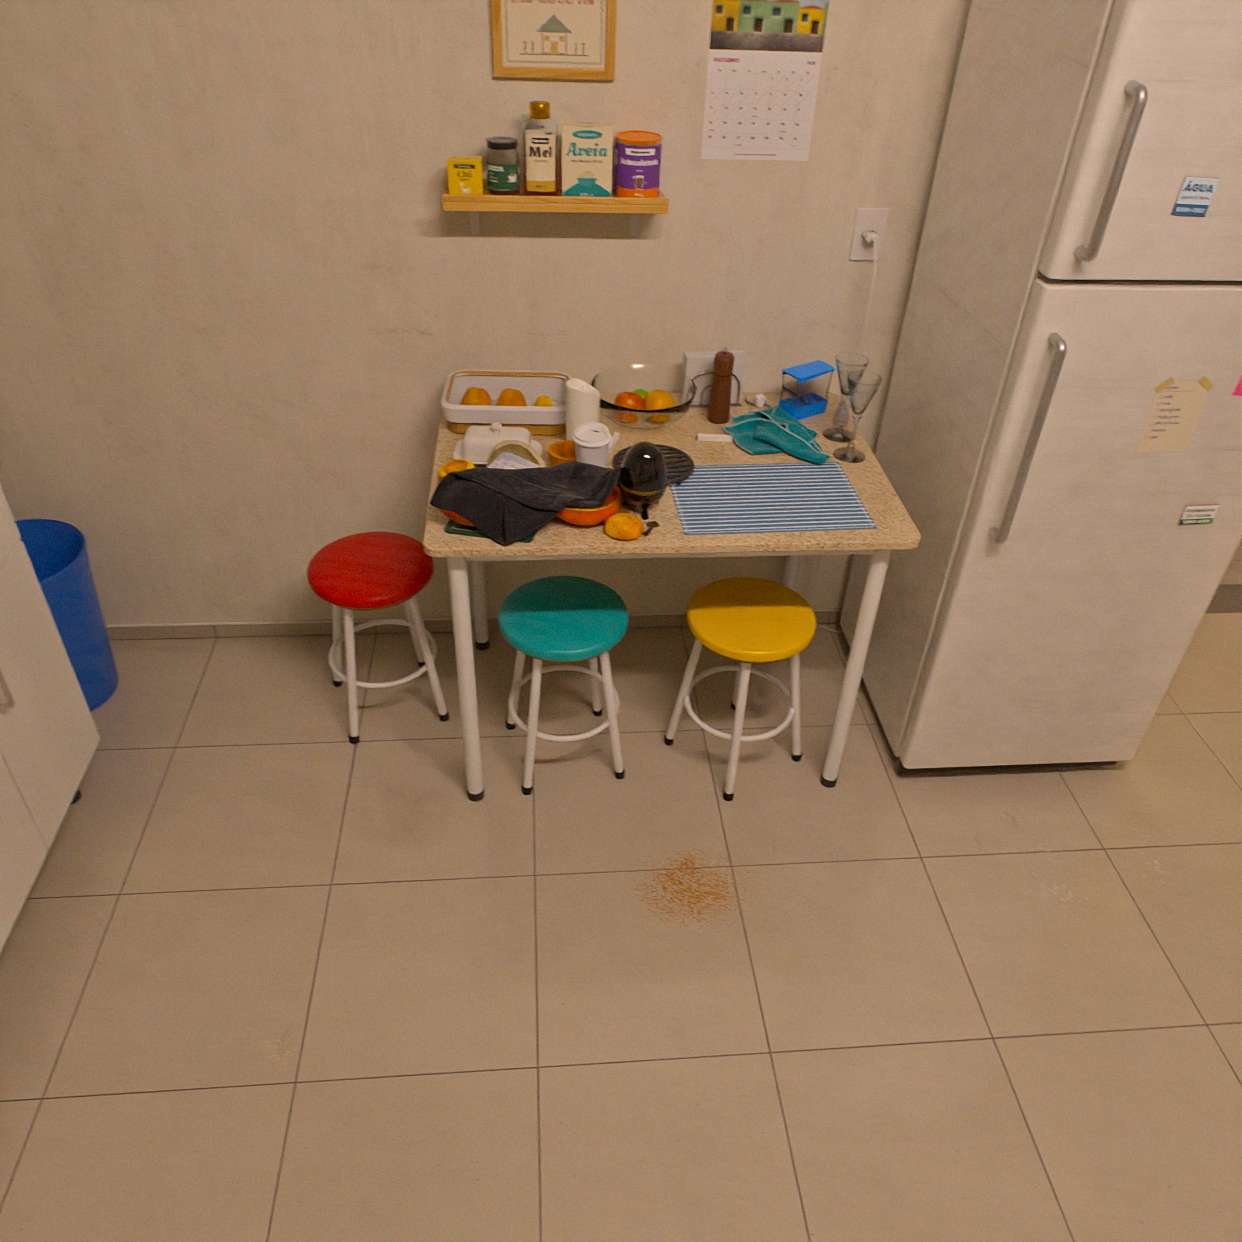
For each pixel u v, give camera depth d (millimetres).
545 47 2037
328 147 2124
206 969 2037
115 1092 1833
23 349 2330
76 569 2407
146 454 2517
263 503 2631
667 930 2152
